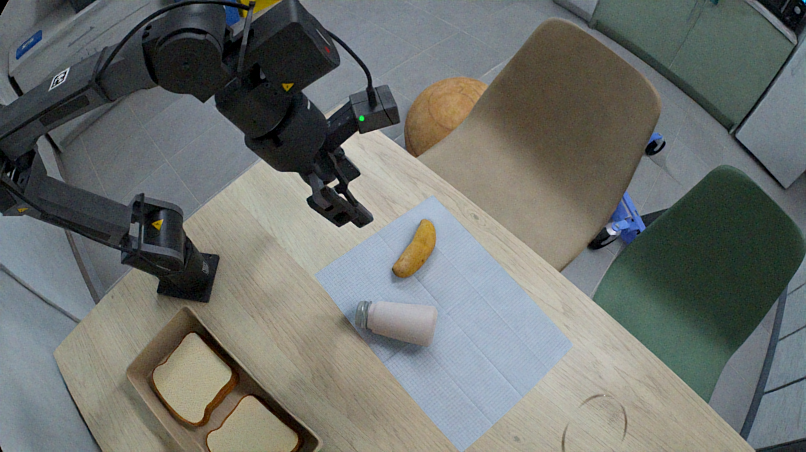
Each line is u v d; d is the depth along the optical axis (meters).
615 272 0.944
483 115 1.108
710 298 0.868
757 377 1.309
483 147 1.120
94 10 1.248
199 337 0.524
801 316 1.200
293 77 0.318
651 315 0.929
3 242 0.684
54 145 1.537
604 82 0.853
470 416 0.537
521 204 1.058
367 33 2.099
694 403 0.553
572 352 0.592
